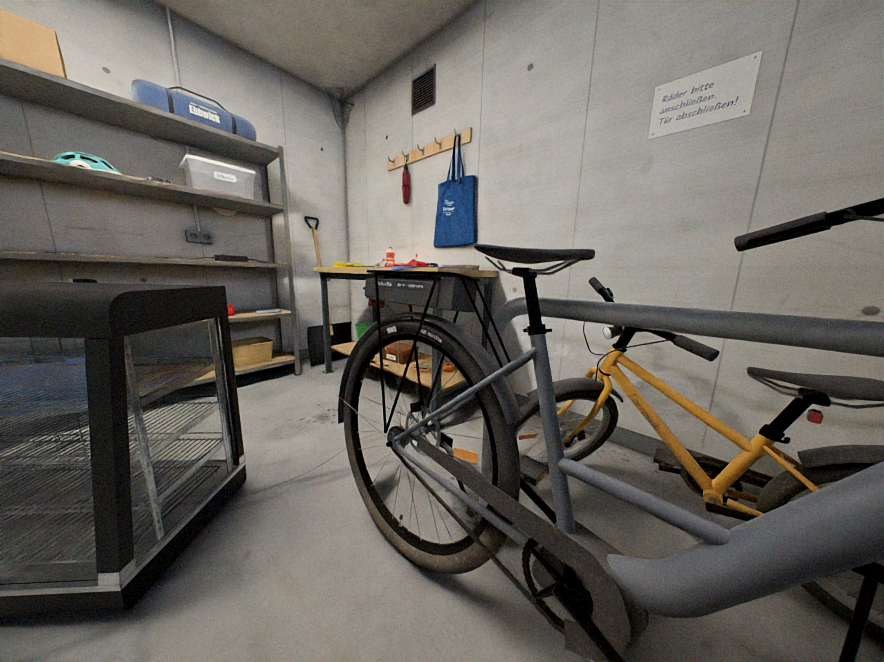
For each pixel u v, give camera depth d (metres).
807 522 0.342
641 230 1.247
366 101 2.388
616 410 1.052
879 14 0.825
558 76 1.394
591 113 1.320
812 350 0.975
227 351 0.981
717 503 0.805
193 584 0.748
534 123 1.496
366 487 0.960
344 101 2.596
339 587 0.747
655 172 1.192
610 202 1.312
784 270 0.994
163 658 0.608
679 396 0.823
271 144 2.232
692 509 1.030
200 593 0.728
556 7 1.364
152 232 1.806
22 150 1.432
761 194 1.008
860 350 0.378
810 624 0.697
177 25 1.773
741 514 0.738
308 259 2.567
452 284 0.672
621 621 0.435
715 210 1.088
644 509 0.454
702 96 1.074
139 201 1.747
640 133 1.210
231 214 2.097
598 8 1.256
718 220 1.086
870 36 0.838
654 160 1.190
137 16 1.651
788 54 0.936
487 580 0.773
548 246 1.524
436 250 2.066
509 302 0.714
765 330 0.427
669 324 0.503
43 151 1.476
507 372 0.650
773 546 0.356
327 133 2.548
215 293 0.924
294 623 0.670
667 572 0.431
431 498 1.048
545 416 0.558
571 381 0.968
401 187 2.232
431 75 1.894
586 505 1.034
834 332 0.387
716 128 1.061
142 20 1.666
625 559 0.482
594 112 1.311
